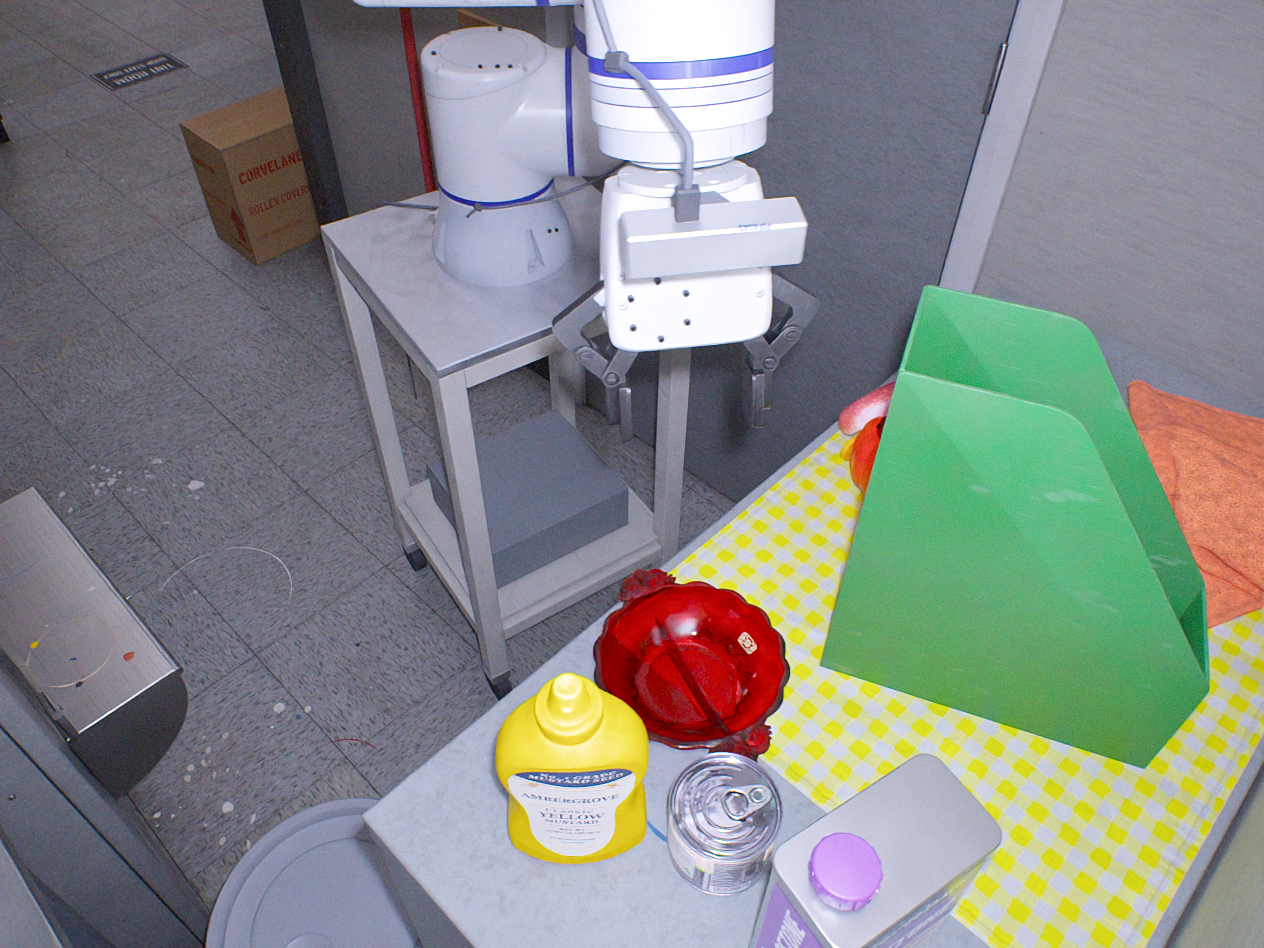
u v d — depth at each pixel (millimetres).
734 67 478
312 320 2567
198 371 2417
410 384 2387
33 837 1034
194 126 2581
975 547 623
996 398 540
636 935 630
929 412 563
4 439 2241
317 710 1751
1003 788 703
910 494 612
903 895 482
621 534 1763
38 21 4007
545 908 642
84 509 2089
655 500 1704
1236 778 708
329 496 2122
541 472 1732
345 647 1846
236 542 2027
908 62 1281
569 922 636
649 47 470
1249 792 725
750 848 611
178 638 1857
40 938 737
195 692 1775
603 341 2143
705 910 642
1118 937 630
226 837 1584
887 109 1340
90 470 2172
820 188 1495
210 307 2606
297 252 2794
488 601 1551
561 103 1166
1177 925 658
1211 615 807
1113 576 596
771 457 1934
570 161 1213
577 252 1374
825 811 690
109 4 4140
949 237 1377
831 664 766
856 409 909
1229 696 757
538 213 1285
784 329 598
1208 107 1054
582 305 575
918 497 612
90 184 3063
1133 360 1052
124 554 2002
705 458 2100
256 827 1597
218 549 2014
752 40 479
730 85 482
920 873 489
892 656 731
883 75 1317
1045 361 616
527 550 1650
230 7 4116
